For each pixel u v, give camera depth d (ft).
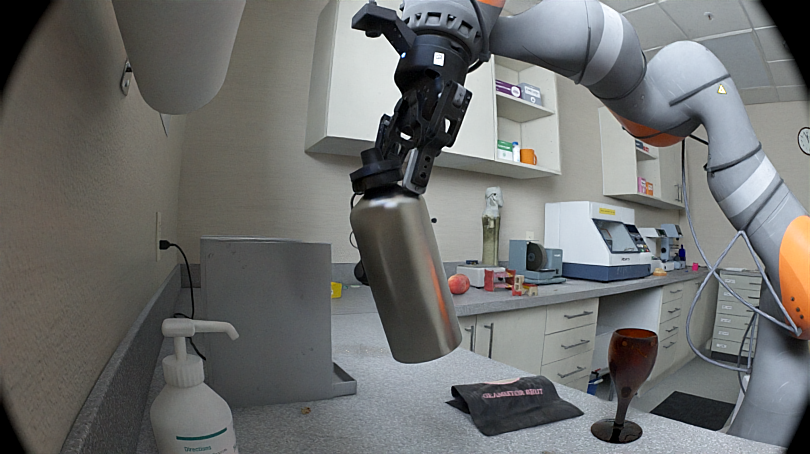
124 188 1.356
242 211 5.096
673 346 8.154
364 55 4.732
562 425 1.413
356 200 5.918
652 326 7.640
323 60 4.888
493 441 1.331
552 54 1.442
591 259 6.692
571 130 8.395
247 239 1.523
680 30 6.255
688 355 9.519
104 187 1.029
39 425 0.392
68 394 0.585
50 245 0.576
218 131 4.848
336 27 4.517
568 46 1.366
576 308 5.684
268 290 1.574
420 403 1.713
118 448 0.755
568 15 1.314
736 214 1.438
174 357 0.755
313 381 1.679
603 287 5.923
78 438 0.508
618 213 7.313
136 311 1.647
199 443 0.671
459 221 6.855
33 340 0.450
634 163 8.169
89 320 0.850
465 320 4.599
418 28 1.211
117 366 0.962
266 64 5.096
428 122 1.178
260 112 5.124
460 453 1.251
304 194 5.523
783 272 1.177
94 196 0.917
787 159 7.580
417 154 1.152
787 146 7.500
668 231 9.975
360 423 1.485
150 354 1.669
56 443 0.442
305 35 5.342
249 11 4.857
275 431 1.341
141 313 1.705
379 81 4.858
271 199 5.291
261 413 1.483
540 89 6.868
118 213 1.273
